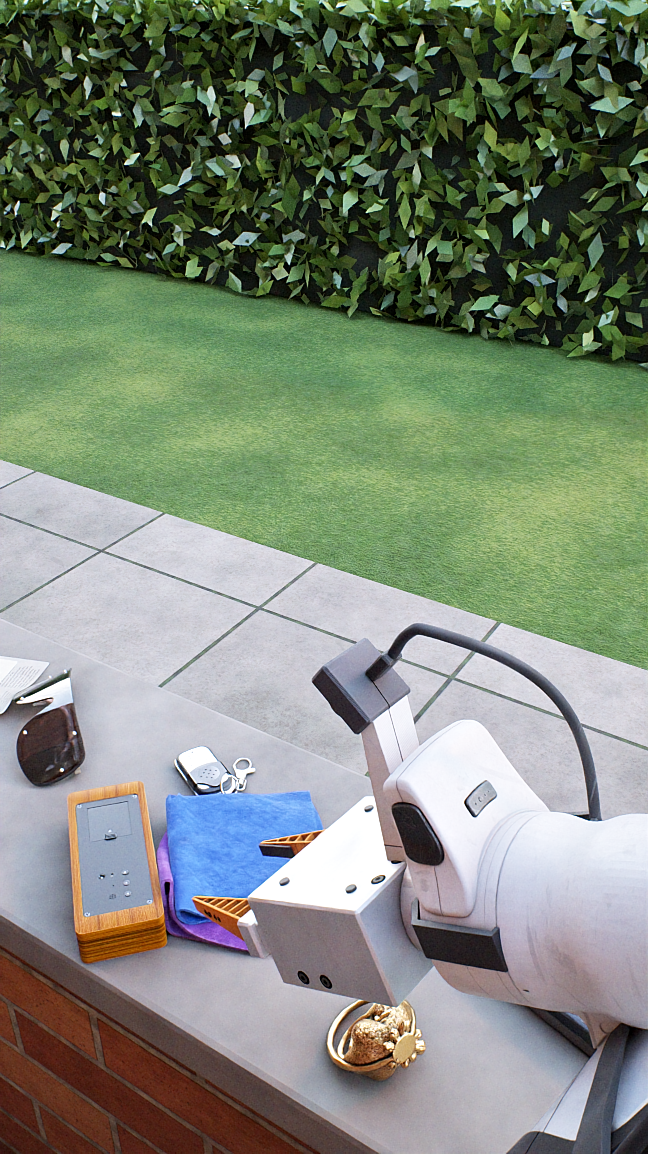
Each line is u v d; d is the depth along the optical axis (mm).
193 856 753
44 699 900
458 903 443
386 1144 590
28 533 2407
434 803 449
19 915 733
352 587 2198
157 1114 814
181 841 761
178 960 700
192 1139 797
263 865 751
